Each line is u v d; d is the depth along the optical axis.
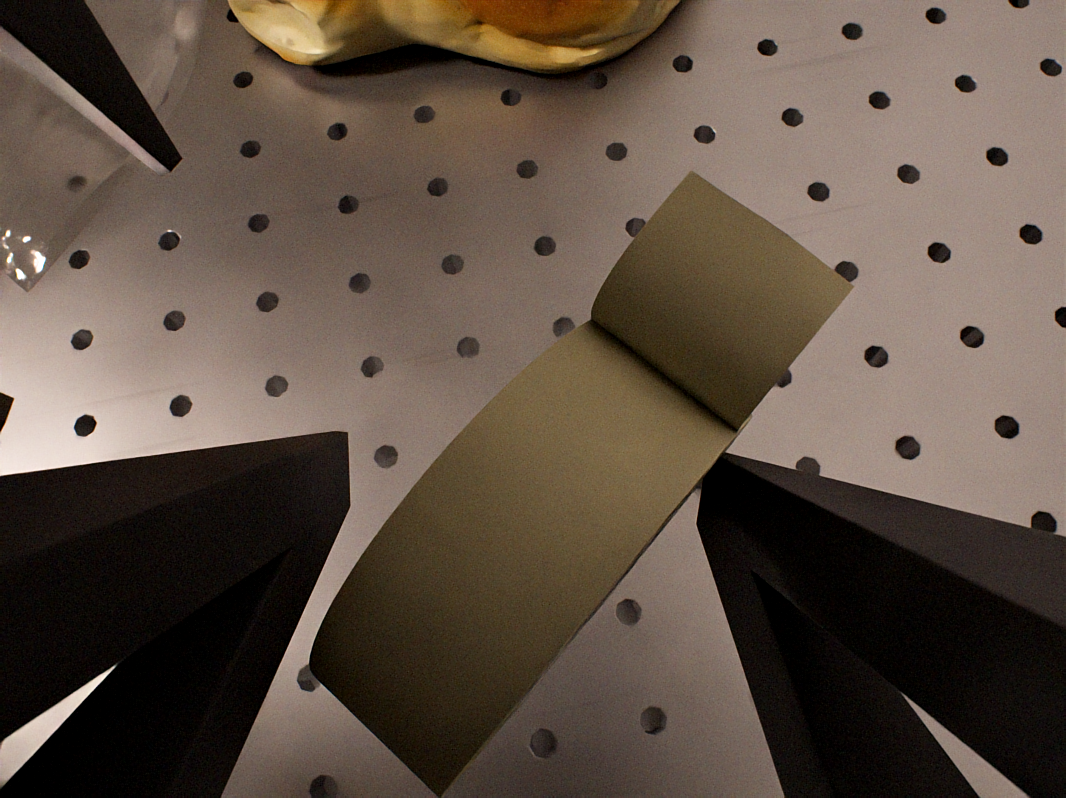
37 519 0.051
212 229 0.242
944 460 0.213
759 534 0.082
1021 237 0.238
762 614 0.081
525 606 0.073
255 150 0.256
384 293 0.234
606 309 0.084
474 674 0.074
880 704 0.072
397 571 0.076
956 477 0.211
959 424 0.215
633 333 0.083
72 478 0.062
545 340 0.227
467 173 0.244
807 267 0.079
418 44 0.250
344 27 0.237
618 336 0.086
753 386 0.078
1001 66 0.247
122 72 0.065
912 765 0.068
